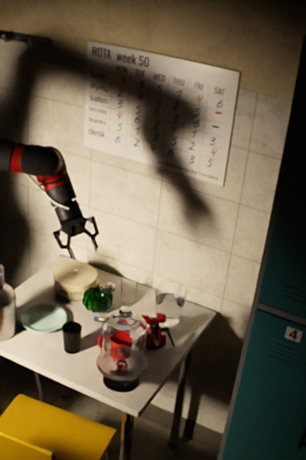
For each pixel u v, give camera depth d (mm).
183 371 2518
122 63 2083
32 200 2591
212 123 2043
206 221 2250
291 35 1782
